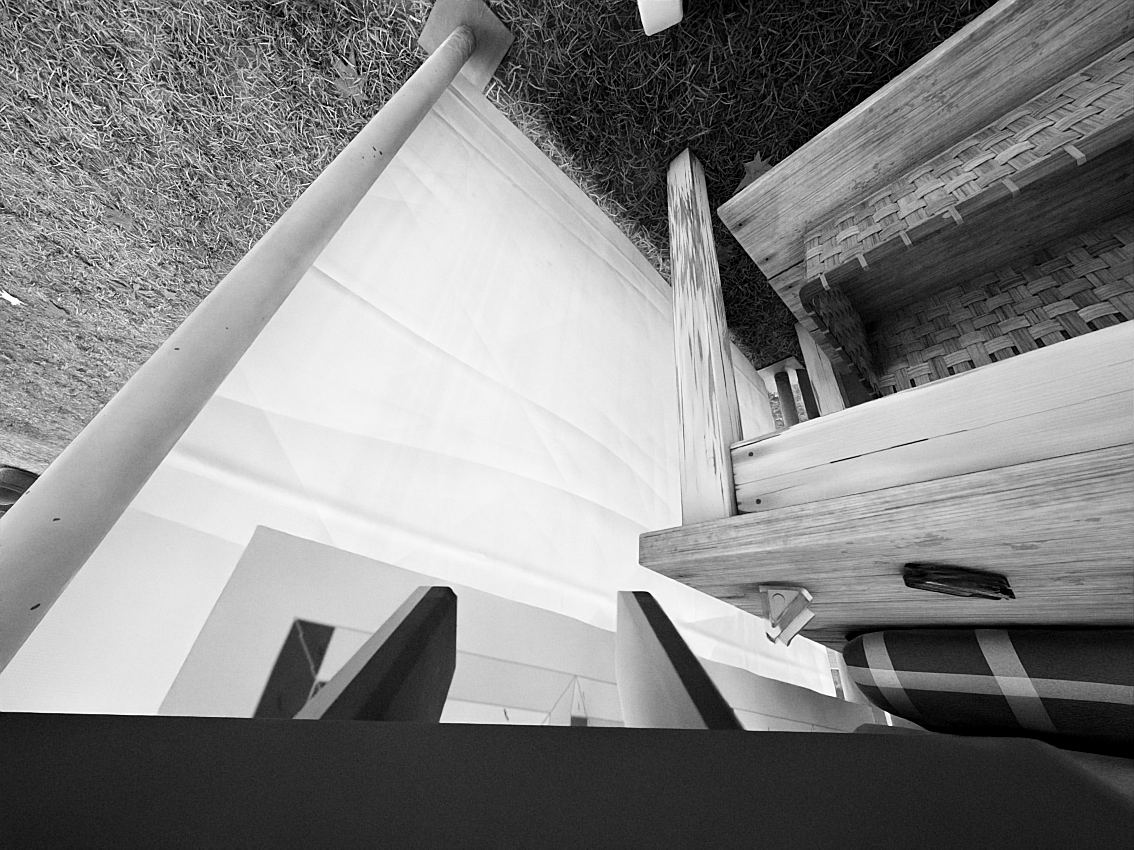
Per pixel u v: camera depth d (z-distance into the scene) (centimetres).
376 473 36.3
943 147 53.7
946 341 67.0
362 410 37.5
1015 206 57.6
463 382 46.1
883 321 75.0
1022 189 42.5
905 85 49.2
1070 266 63.8
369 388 38.7
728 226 66.3
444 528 38.2
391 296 43.8
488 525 41.0
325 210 36.0
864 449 31.0
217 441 29.3
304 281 37.6
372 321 41.2
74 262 123.3
